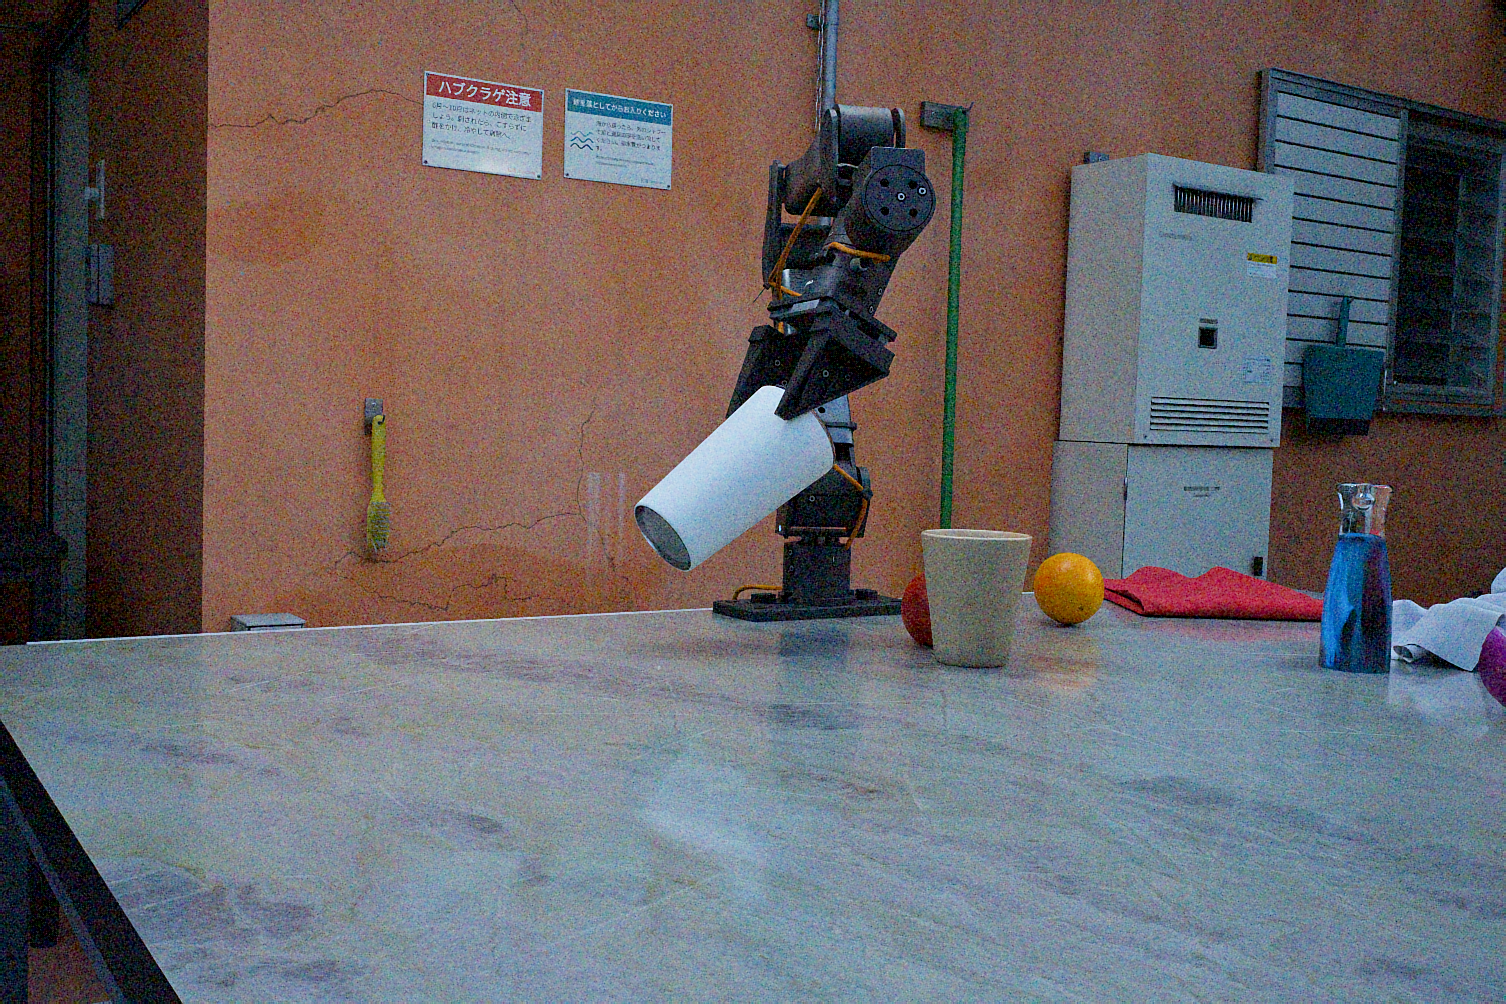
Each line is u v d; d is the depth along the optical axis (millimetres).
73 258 4038
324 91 2400
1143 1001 485
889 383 3062
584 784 741
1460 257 4273
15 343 3927
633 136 2702
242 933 520
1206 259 3200
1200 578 1759
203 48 2327
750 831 667
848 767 796
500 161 2567
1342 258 3768
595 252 2681
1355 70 3804
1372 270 3838
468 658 1097
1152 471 3177
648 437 2765
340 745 807
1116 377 3160
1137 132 3398
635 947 519
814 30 2902
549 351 2645
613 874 599
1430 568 4129
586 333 2682
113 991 610
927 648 1219
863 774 781
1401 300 4003
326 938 517
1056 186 3275
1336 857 657
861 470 1388
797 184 1397
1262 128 3580
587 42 2644
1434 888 617
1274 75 3569
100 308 3102
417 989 475
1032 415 3283
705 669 1084
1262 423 3338
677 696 978
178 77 2476
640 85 2706
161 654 1071
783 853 636
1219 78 3533
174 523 2518
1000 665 1138
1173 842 672
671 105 2740
